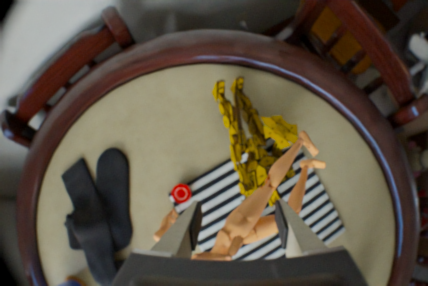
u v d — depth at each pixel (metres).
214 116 0.507
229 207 0.467
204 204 0.467
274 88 0.525
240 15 0.999
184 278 0.050
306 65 0.501
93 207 0.436
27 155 0.436
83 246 0.405
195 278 0.051
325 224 0.465
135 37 0.696
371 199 0.481
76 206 0.439
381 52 0.513
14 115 0.431
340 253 0.056
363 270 0.445
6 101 0.422
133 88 0.514
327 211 0.471
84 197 0.451
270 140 0.497
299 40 0.798
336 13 0.581
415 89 0.981
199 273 0.052
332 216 0.469
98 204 0.439
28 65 0.422
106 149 0.480
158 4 0.634
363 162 0.498
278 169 0.145
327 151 0.500
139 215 0.459
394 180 0.465
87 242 0.404
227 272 0.053
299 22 0.689
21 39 0.341
